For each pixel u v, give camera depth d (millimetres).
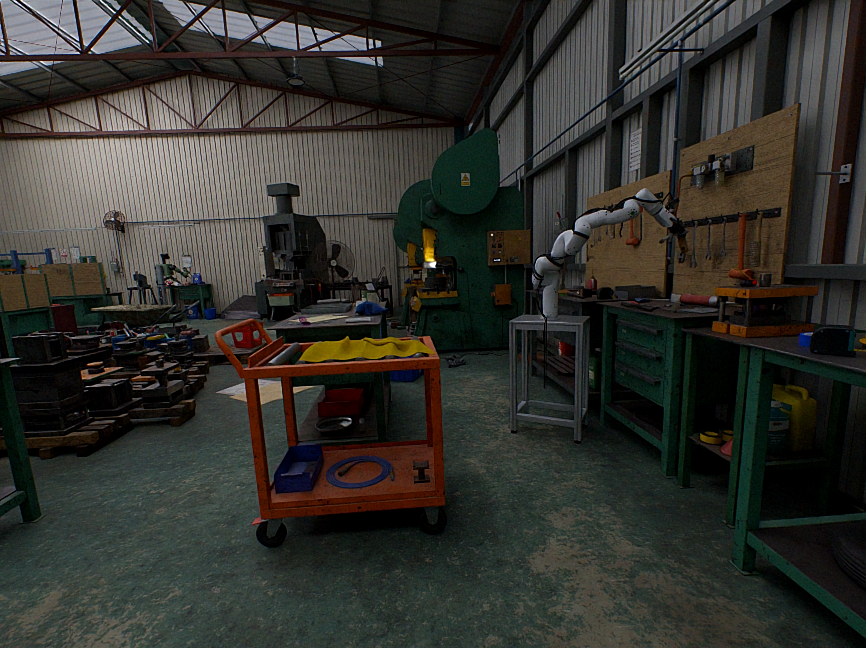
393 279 11199
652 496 2031
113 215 10190
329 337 2349
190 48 9011
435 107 10216
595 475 2247
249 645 1319
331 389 3124
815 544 1412
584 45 4154
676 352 2085
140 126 10184
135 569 1681
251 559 1710
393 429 2987
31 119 9999
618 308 2594
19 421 1990
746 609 1373
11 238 10400
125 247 10594
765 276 1779
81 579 1639
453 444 2701
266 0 6568
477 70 8052
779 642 1254
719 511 1893
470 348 5378
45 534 1936
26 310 6080
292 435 2162
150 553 1774
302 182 10645
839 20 1812
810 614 1344
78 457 2747
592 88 4036
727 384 2190
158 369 3218
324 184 10688
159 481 2384
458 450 2613
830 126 1873
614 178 3615
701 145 2492
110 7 7607
